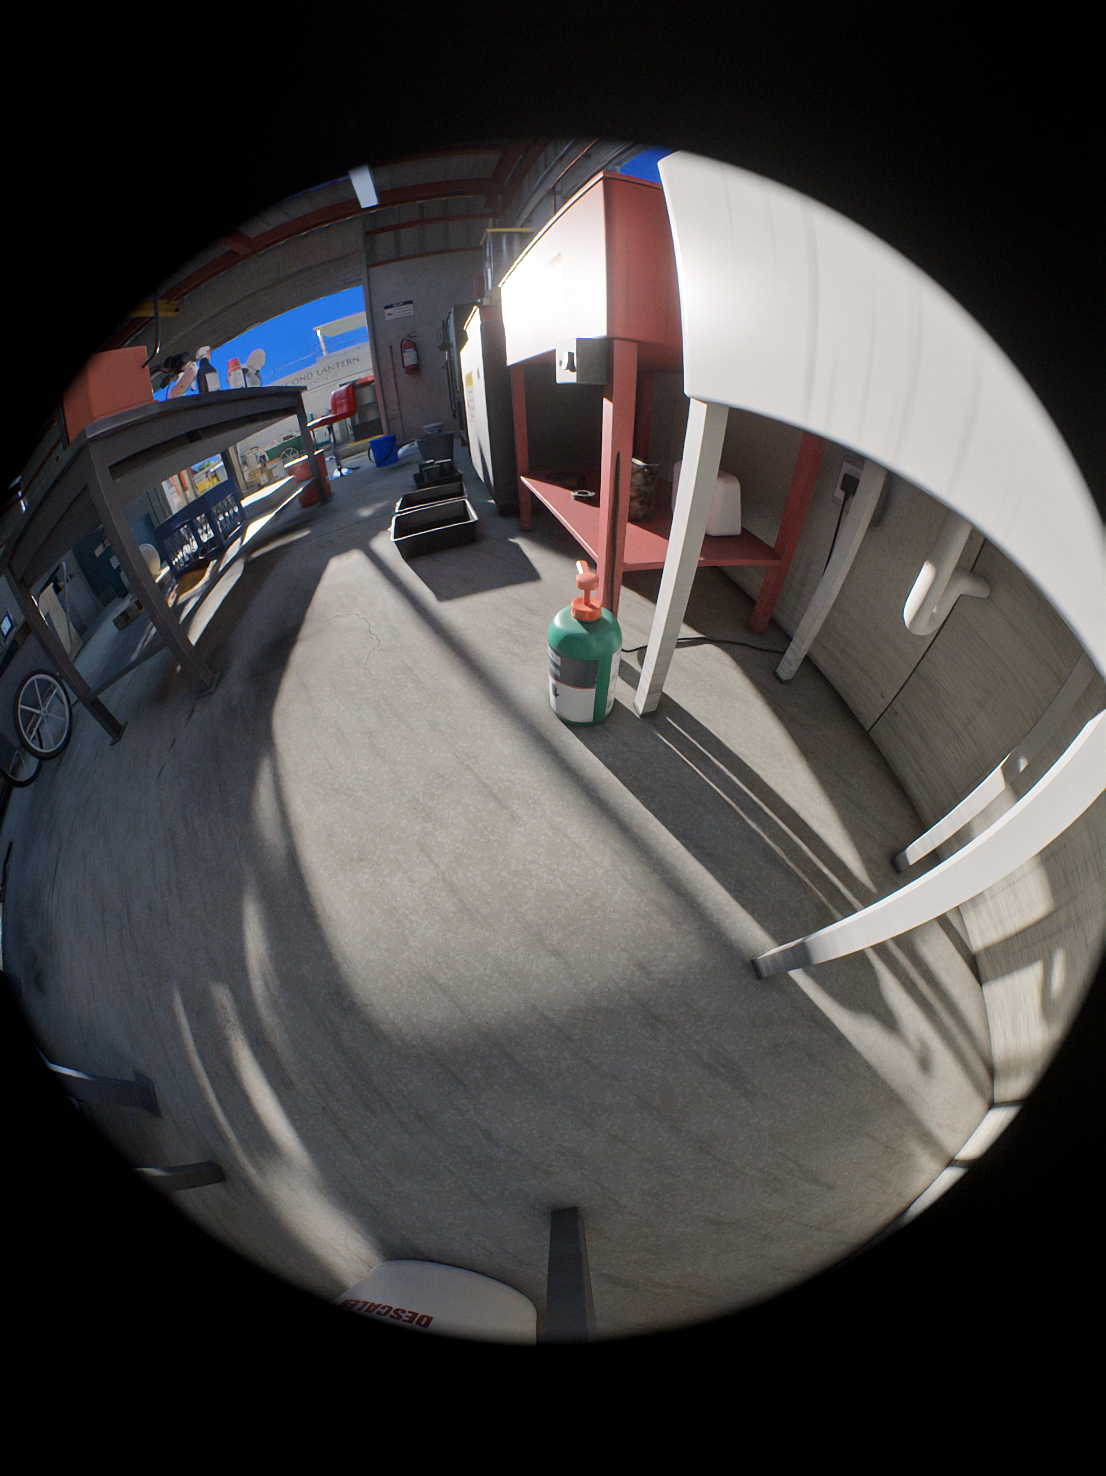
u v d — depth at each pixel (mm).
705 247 84
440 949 442
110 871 427
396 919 465
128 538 373
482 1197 213
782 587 791
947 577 200
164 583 1548
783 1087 282
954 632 352
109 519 289
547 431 1012
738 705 685
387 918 465
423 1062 343
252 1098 247
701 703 689
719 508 625
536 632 826
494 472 1102
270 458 4418
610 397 364
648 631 823
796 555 703
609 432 410
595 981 416
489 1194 217
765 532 775
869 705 610
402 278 1376
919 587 237
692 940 439
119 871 435
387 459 2428
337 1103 284
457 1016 387
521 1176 240
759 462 680
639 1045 358
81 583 1765
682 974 412
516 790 590
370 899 481
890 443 99
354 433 3769
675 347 291
